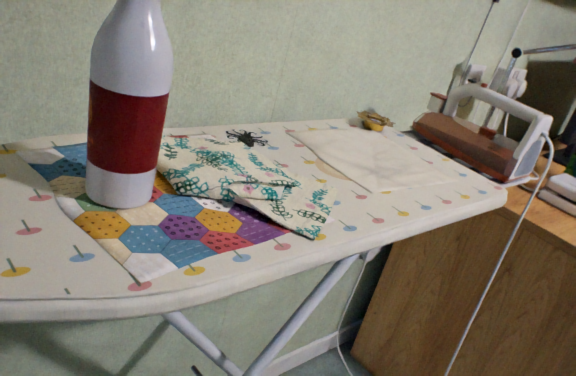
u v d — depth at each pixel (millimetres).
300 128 966
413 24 1193
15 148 640
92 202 572
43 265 465
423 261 1485
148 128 535
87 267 477
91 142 541
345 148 924
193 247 543
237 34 891
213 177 645
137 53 491
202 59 870
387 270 1588
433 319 1488
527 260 1261
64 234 512
